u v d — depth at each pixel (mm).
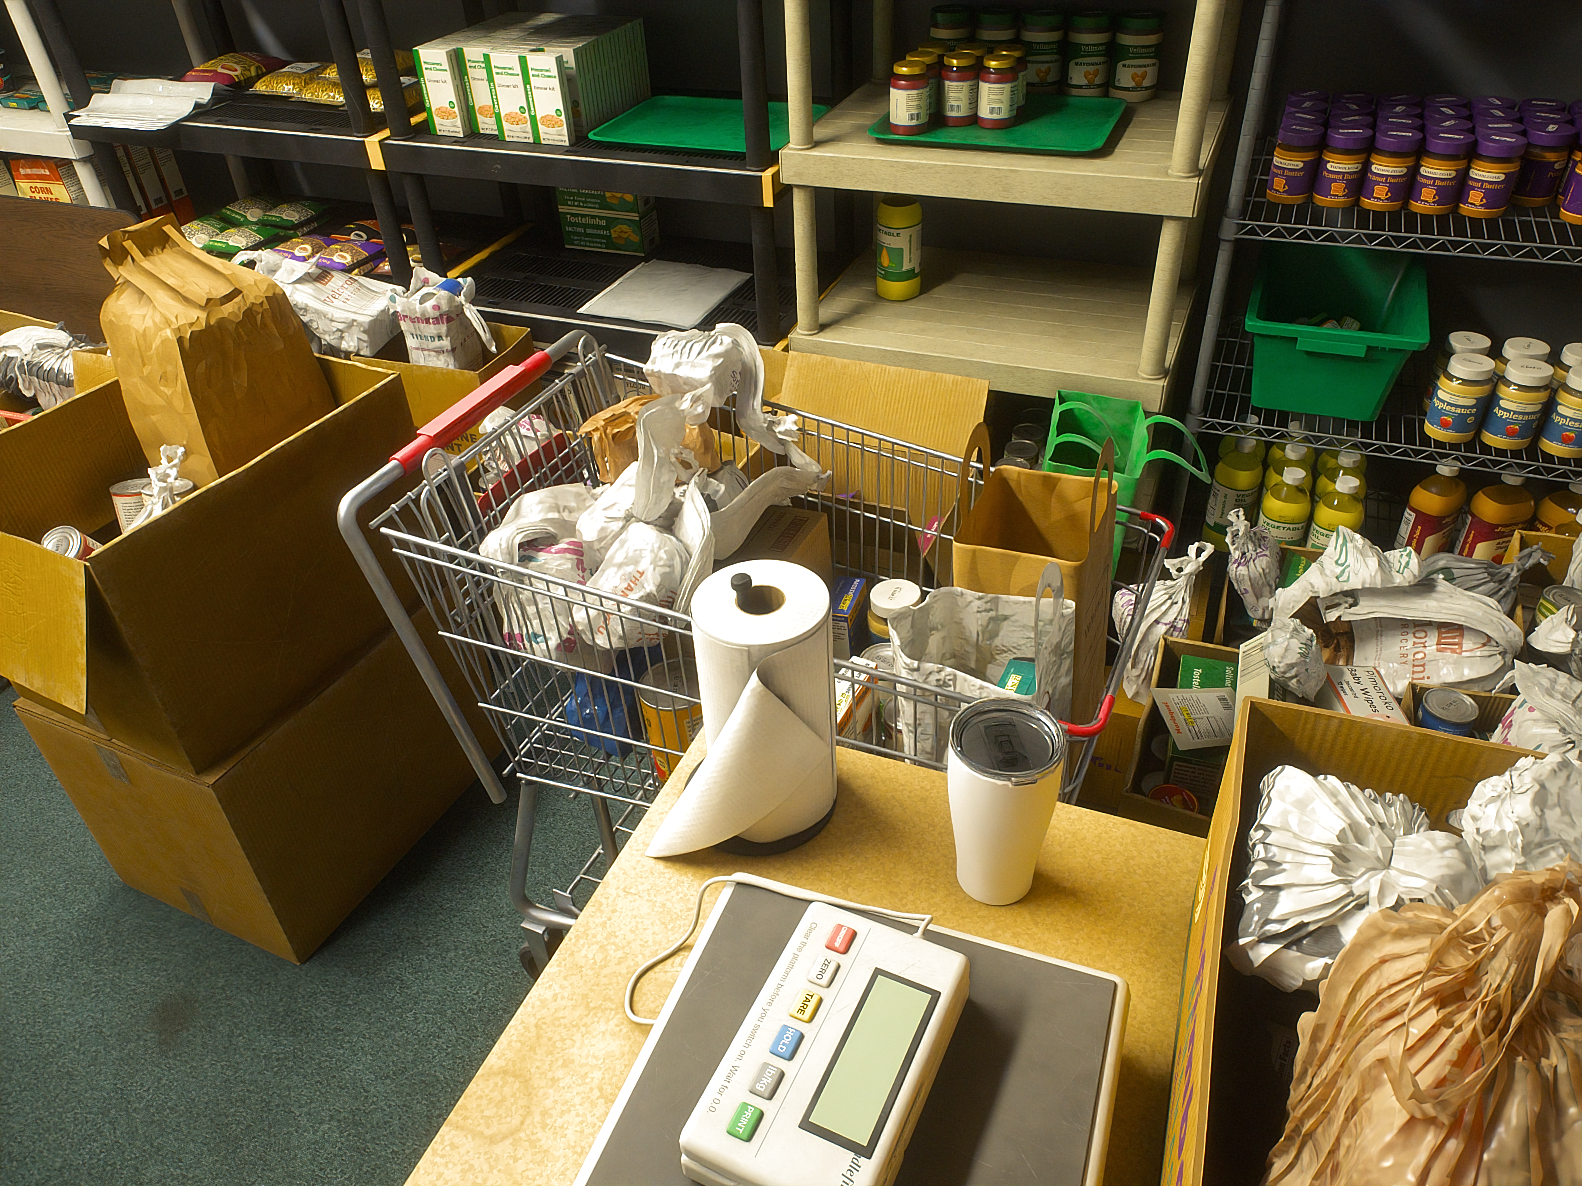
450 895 2141
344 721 1981
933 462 2152
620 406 1656
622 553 1442
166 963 2053
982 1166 735
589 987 948
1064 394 2319
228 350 1824
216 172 3659
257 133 2740
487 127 2628
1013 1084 777
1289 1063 804
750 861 1044
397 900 2138
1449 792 826
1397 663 1905
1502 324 2521
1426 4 2248
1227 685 1836
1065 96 2407
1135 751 1720
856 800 1097
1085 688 1540
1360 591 1904
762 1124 711
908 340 2463
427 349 2666
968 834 942
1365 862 681
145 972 2040
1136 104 2411
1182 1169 614
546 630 1506
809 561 1701
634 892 1023
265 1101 1837
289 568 1817
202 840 1892
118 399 1963
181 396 1804
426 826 2264
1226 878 714
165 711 1691
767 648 921
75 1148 1792
